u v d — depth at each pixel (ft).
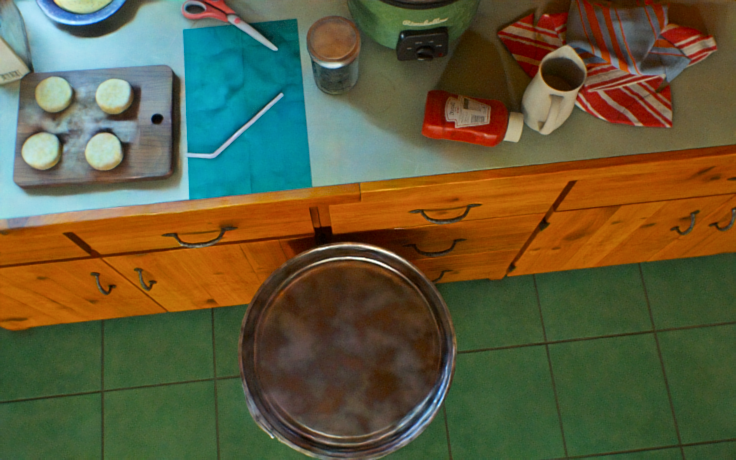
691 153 4.089
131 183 4.047
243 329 4.610
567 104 3.847
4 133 4.142
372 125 4.149
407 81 4.233
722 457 6.417
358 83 4.230
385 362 4.549
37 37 4.331
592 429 6.493
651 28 4.242
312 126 4.148
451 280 6.461
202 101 4.197
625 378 6.627
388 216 4.607
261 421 4.449
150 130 4.076
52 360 6.696
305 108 4.183
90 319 6.399
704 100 4.189
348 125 4.149
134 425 6.519
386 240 5.095
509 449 6.444
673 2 4.388
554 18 4.288
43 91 4.092
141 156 4.028
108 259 4.829
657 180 4.504
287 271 4.757
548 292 6.873
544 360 6.679
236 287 5.886
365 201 4.164
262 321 4.642
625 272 6.928
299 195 4.022
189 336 6.759
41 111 4.114
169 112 4.109
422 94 4.207
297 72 4.252
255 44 4.309
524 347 6.716
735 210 5.276
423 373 4.528
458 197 4.409
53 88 4.098
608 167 4.070
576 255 6.087
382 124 4.150
